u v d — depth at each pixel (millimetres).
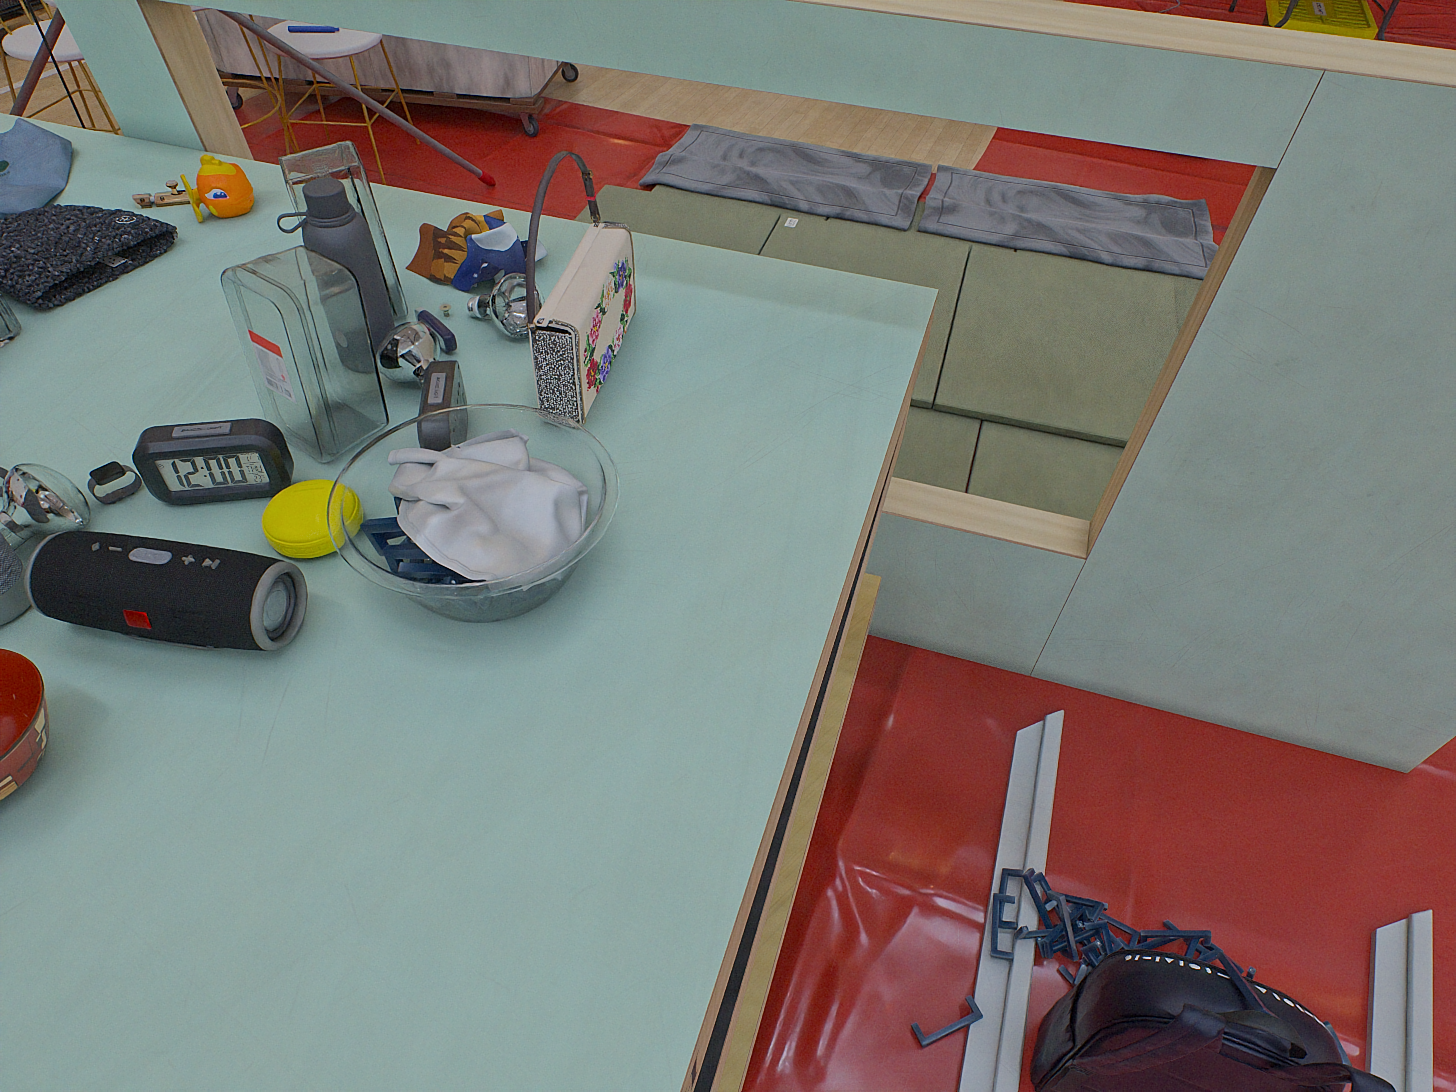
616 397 1111
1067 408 2492
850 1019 1461
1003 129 3950
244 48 3618
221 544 923
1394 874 1659
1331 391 1255
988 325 2766
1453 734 1685
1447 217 1053
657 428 1073
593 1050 616
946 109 1131
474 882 692
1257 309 1201
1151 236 3228
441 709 797
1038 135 3918
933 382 2555
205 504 962
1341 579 1494
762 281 1309
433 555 782
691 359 1171
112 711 785
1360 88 986
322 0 1274
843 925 1564
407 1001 633
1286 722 1802
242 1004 628
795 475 1023
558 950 660
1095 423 2450
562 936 667
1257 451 1362
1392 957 1539
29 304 1209
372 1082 598
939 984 1502
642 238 1384
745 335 1213
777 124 3912
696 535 953
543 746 775
